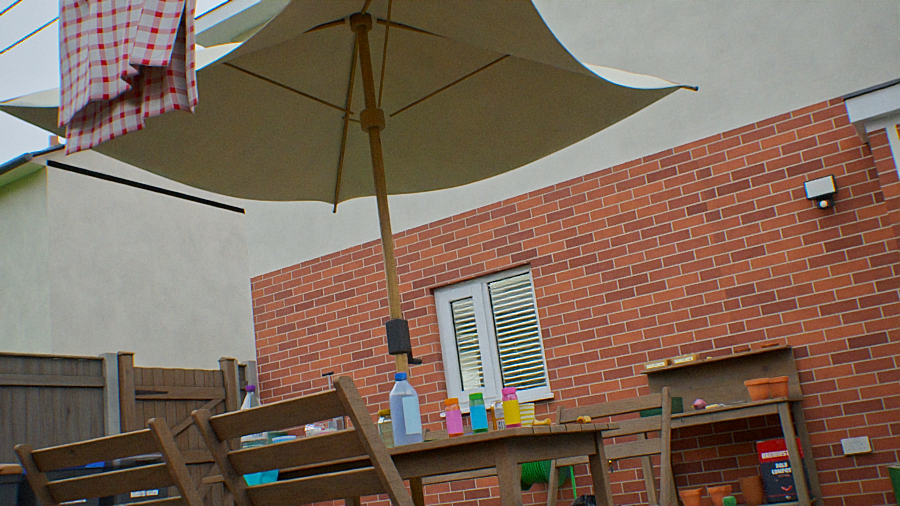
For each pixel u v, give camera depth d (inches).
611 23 255.65
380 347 283.34
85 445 85.15
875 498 203.00
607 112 133.02
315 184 154.77
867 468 204.72
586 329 246.59
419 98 133.65
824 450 210.08
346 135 146.06
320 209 305.05
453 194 276.59
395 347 110.64
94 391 255.60
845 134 217.44
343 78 133.85
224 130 125.12
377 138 117.96
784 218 222.37
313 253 303.96
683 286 233.67
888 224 209.52
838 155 217.63
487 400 262.97
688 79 240.90
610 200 248.14
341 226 298.98
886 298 207.55
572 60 106.00
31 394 238.99
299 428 296.48
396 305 112.36
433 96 132.45
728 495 210.33
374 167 117.03
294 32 109.43
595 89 131.15
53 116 113.17
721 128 234.15
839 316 212.42
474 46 127.10
